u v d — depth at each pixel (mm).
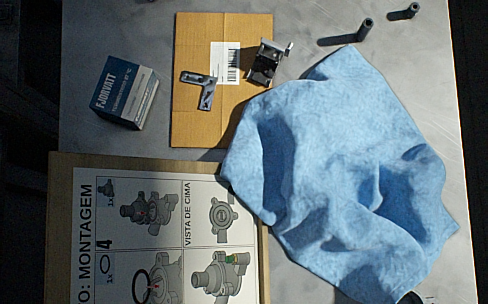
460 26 1825
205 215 793
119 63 831
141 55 907
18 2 965
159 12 920
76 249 674
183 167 784
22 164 1318
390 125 880
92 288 679
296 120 812
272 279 845
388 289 781
